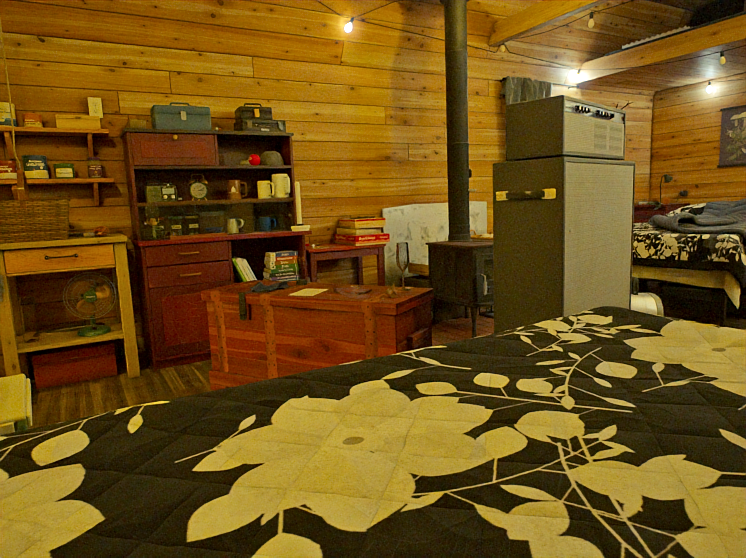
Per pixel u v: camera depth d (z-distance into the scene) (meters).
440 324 3.862
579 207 2.078
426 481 0.625
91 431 0.784
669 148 5.596
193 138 3.147
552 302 2.049
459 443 0.719
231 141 3.540
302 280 2.651
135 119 3.009
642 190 5.777
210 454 0.717
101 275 2.975
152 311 3.025
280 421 0.817
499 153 4.717
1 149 2.938
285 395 0.913
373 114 4.054
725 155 5.120
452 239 3.736
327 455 0.701
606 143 2.296
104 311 3.282
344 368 1.030
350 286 2.560
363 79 3.982
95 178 3.036
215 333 2.638
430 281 3.804
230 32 3.410
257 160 3.358
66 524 0.569
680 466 0.634
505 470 0.642
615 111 2.339
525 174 2.057
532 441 0.715
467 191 3.690
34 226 2.636
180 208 3.427
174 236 3.034
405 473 0.645
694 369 0.973
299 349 2.378
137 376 2.970
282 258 3.402
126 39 3.169
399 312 2.101
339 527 0.543
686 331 1.203
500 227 2.166
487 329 3.654
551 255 2.026
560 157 1.951
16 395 1.062
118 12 3.074
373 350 2.176
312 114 3.812
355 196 4.054
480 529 0.530
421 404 0.862
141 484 0.646
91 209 3.187
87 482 0.656
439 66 4.266
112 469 0.687
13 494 0.635
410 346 2.241
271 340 2.453
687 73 4.839
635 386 0.901
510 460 0.666
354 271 4.120
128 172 3.103
